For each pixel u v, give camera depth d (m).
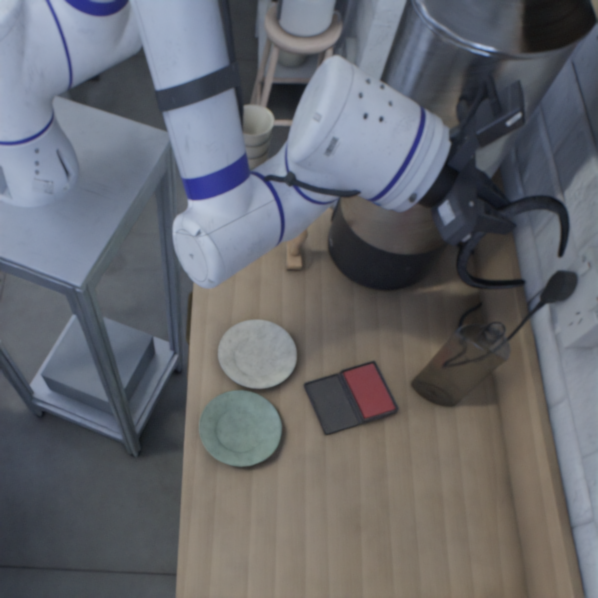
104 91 2.369
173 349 1.737
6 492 1.739
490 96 0.478
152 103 2.343
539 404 0.742
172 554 1.669
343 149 0.513
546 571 0.705
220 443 0.814
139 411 1.670
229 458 0.796
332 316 0.899
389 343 0.881
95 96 2.358
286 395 0.849
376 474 0.803
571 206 0.716
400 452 0.815
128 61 2.434
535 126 0.804
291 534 0.772
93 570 1.653
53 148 0.895
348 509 0.785
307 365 0.867
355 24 1.918
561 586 0.675
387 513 0.783
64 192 0.955
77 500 1.729
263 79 2.154
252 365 0.862
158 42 0.464
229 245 0.587
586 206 0.687
